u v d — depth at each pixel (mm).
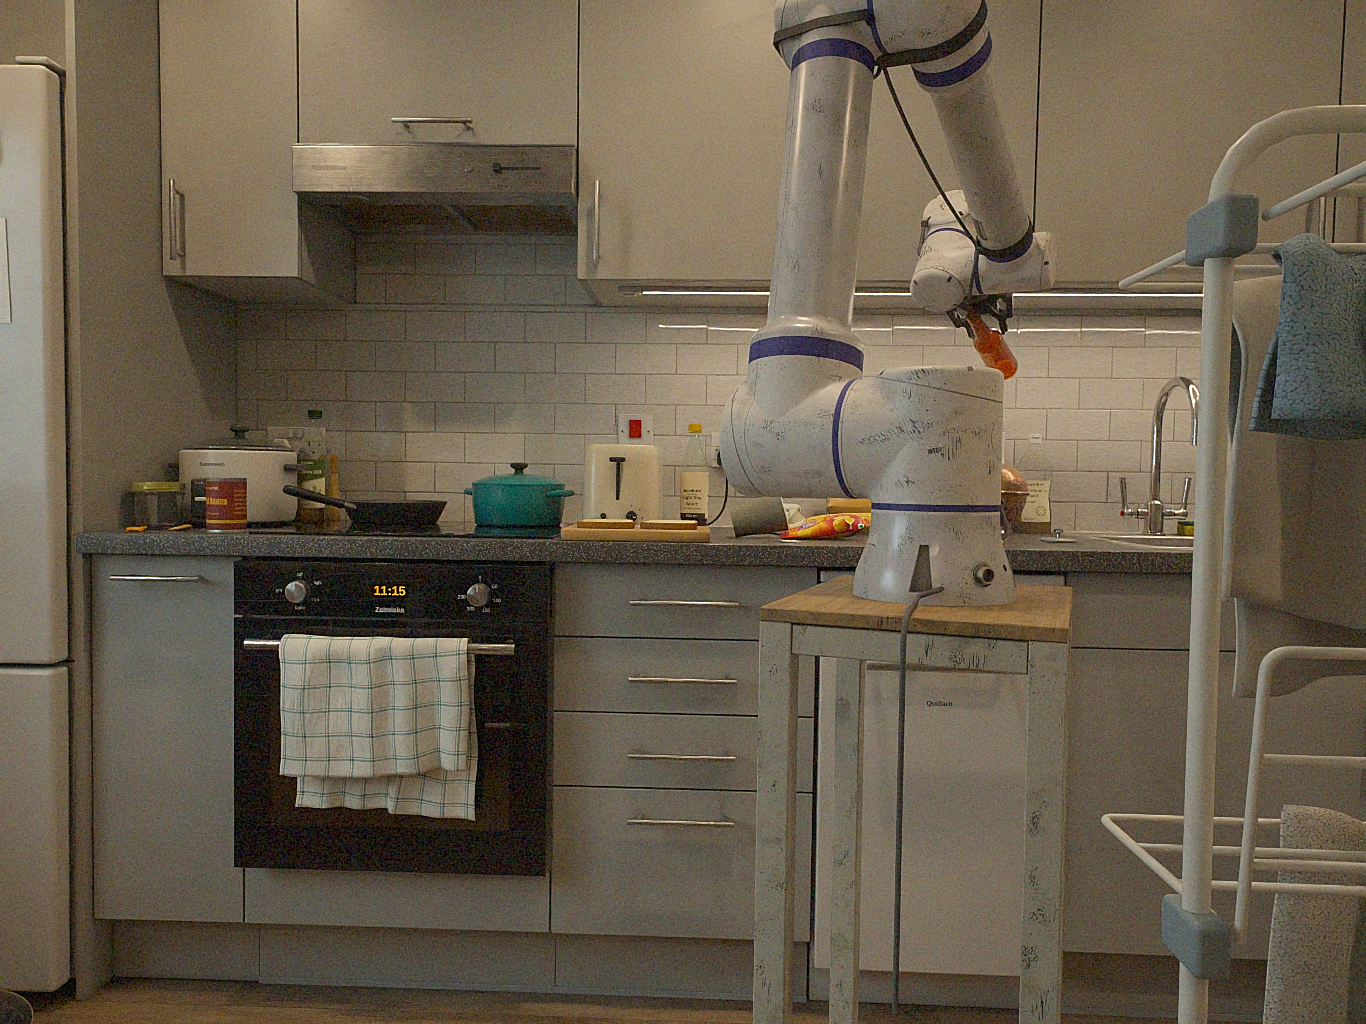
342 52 2067
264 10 2071
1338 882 771
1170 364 2334
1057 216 2017
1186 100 1996
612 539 1810
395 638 1757
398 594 1811
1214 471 583
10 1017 1723
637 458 2051
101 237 1903
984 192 1563
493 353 2404
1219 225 565
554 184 2022
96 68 1883
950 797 1813
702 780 1846
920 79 1397
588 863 1862
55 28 2092
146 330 2053
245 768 1839
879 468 1198
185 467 2052
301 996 1918
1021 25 2004
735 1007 1897
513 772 1817
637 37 2039
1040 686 993
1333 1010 771
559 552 1800
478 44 2054
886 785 1817
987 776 1808
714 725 1841
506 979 1945
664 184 2049
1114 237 2013
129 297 1993
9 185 1786
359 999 1909
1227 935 578
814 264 1293
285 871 1889
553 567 1862
